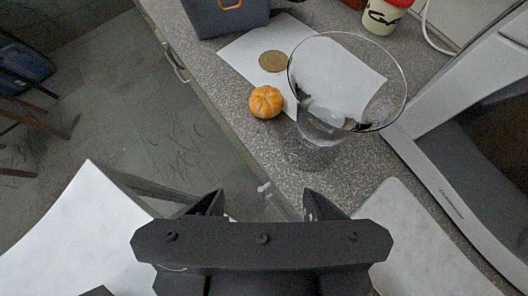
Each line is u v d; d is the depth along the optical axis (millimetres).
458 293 235
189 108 1375
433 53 422
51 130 1129
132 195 352
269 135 331
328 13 451
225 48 397
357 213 279
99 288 256
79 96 1409
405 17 467
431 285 240
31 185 1135
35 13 1383
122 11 1783
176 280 86
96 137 1281
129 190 366
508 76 132
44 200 1103
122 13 1794
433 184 272
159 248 69
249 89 363
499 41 126
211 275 89
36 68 1365
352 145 329
